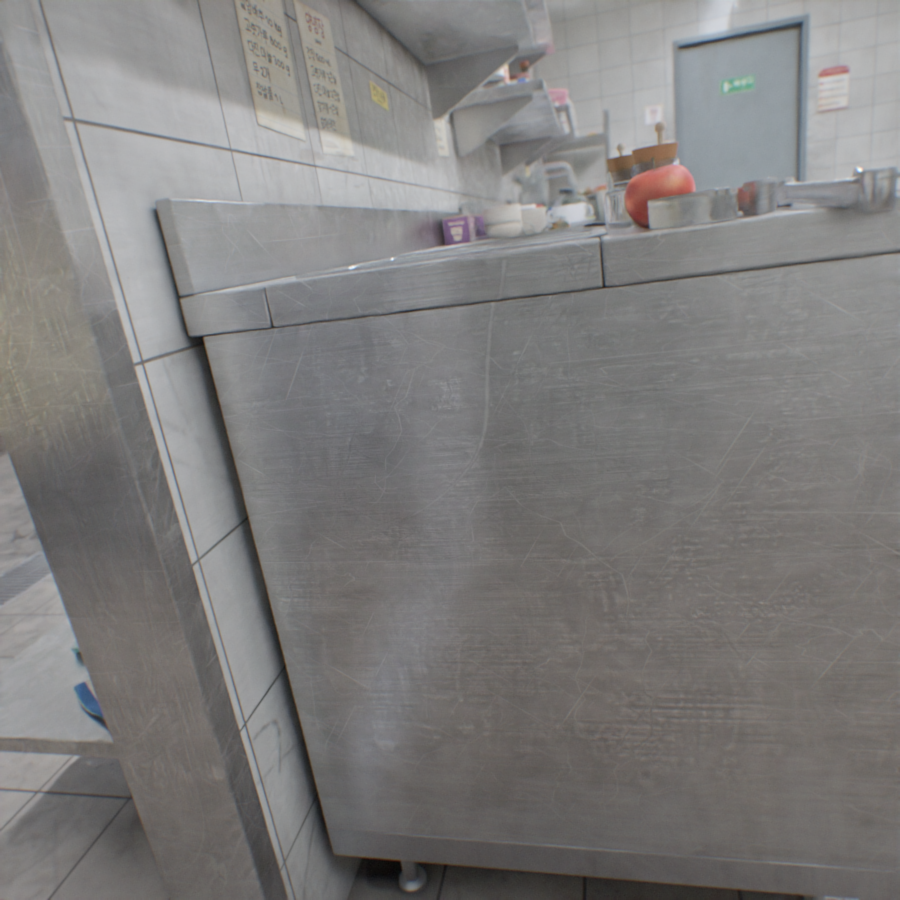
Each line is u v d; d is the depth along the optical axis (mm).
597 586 652
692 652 654
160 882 1003
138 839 1086
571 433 606
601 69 5319
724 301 543
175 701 650
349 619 726
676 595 638
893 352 530
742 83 5225
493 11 1356
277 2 904
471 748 751
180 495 633
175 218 617
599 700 695
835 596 606
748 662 645
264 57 856
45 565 2257
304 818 828
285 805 785
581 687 694
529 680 705
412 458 647
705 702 670
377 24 1347
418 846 819
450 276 580
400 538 679
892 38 4876
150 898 979
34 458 587
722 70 5224
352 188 1143
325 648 747
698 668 659
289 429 664
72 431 569
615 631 664
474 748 750
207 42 731
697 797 710
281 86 899
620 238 542
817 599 610
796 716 654
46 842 1107
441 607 697
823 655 627
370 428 646
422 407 627
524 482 631
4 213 514
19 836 1128
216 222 683
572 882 912
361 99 1220
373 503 672
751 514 597
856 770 660
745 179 5438
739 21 5030
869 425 551
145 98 621
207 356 691
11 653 1722
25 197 506
